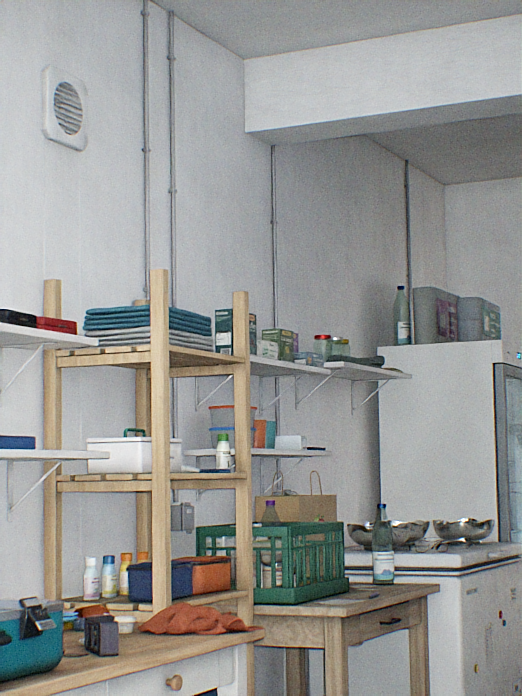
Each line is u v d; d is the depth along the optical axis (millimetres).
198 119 4602
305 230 5405
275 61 4900
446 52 4615
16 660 2414
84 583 3603
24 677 2477
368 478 5894
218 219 4699
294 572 4204
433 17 4539
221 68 4788
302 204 5391
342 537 4434
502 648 5181
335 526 4382
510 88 4506
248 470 3916
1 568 3453
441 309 6007
